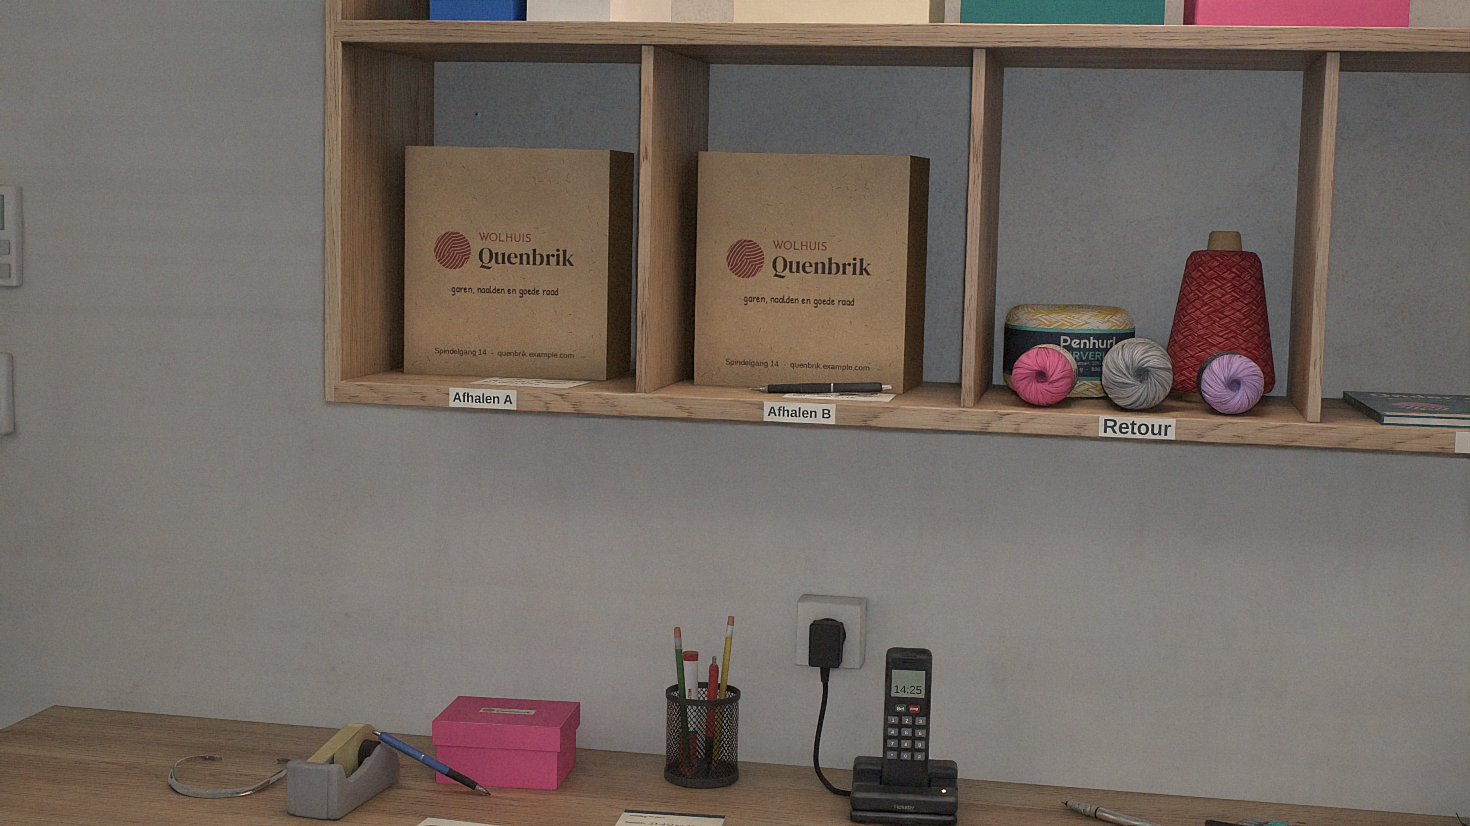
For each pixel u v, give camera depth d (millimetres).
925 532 2147
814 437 2160
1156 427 1818
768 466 2173
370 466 2265
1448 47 1733
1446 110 1988
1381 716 2072
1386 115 2000
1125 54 1853
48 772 2100
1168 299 2062
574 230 2033
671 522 2202
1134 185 2056
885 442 2145
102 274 2306
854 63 2065
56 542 2355
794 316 1993
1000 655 2145
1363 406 1891
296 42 2229
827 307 1984
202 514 2313
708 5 2124
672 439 2191
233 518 2306
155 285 2294
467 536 2251
